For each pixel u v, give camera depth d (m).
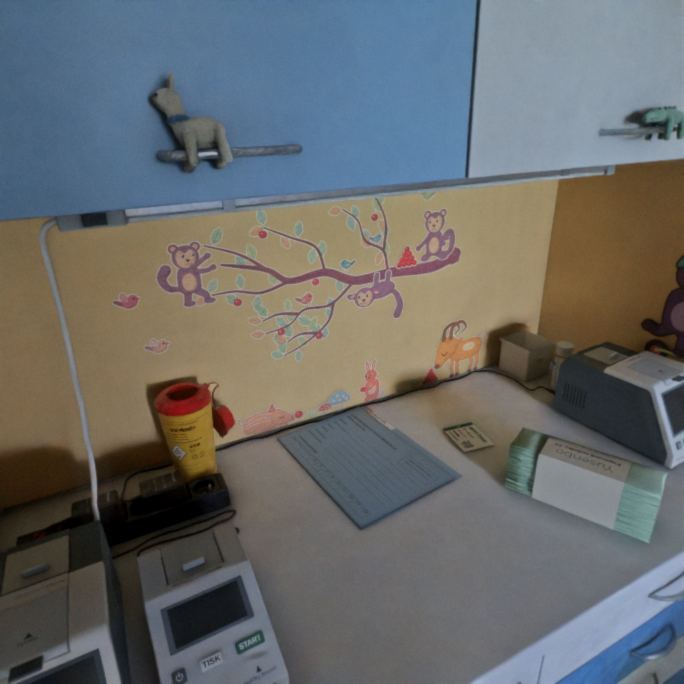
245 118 0.472
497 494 0.879
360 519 0.826
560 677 0.751
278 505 0.872
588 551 0.757
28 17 0.376
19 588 0.557
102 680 0.492
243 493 0.904
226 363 0.985
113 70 0.412
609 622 0.764
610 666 0.835
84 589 0.542
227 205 0.538
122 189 0.446
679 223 0.988
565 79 0.630
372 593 0.701
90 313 0.837
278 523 0.832
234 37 0.444
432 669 0.601
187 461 0.891
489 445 1.006
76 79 0.403
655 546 0.761
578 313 1.249
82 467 0.925
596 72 0.649
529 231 1.237
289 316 1.012
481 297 1.241
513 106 0.608
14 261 0.762
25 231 0.755
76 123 0.413
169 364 0.932
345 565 0.748
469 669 0.599
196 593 0.598
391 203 1.029
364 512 0.841
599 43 0.634
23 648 0.482
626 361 1.008
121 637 0.598
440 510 0.848
